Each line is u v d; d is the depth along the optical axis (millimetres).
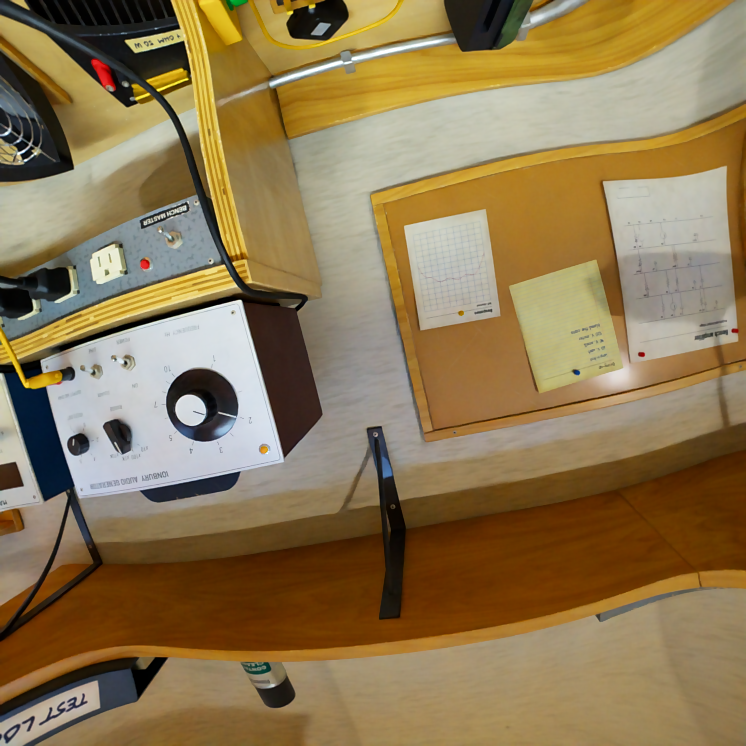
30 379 336
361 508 676
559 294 589
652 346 584
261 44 485
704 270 557
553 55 523
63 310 372
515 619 415
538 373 603
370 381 647
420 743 737
